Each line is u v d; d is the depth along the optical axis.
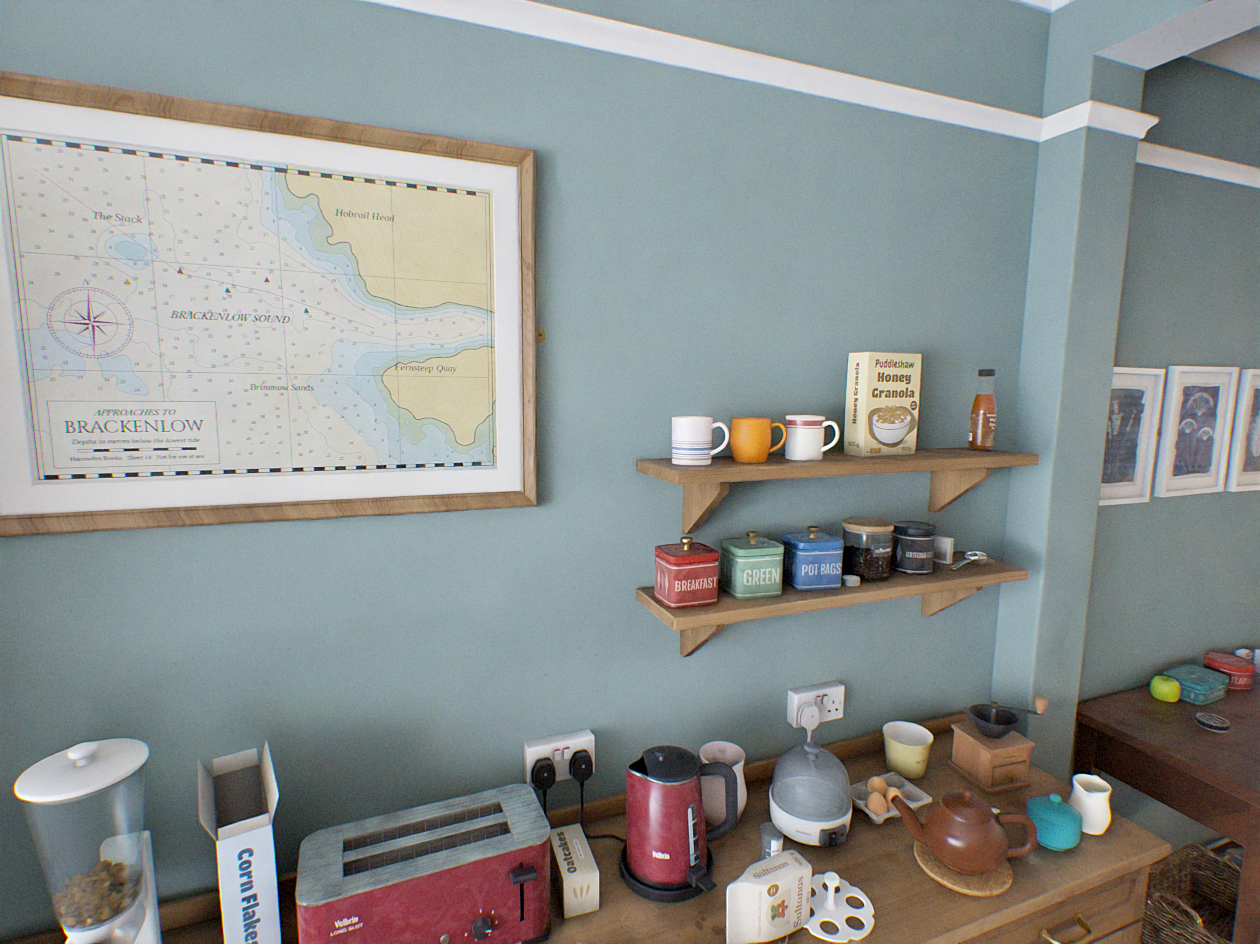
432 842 1.081
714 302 1.405
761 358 1.467
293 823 1.221
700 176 1.356
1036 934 1.270
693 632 1.414
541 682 1.370
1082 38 1.582
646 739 1.484
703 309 1.398
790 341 1.489
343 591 1.200
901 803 1.304
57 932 1.071
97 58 0.974
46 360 0.990
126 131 0.988
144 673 1.099
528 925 1.088
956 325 1.669
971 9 1.558
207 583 1.117
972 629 1.837
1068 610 1.797
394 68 1.121
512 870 1.057
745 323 1.440
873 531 1.461
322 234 1.105
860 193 1.508
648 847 1.214
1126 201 1.671
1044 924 1.280
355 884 0.981
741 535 1.508
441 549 1.257
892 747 1.594
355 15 1.089
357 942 0.977
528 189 1.209
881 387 1.467
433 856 1.040
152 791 1.126
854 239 1.518
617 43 1.248
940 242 1.614
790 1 1.380
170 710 1.121
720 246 1.393
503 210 1.207
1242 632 2.366
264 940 0.999
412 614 1.252
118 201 0.997
